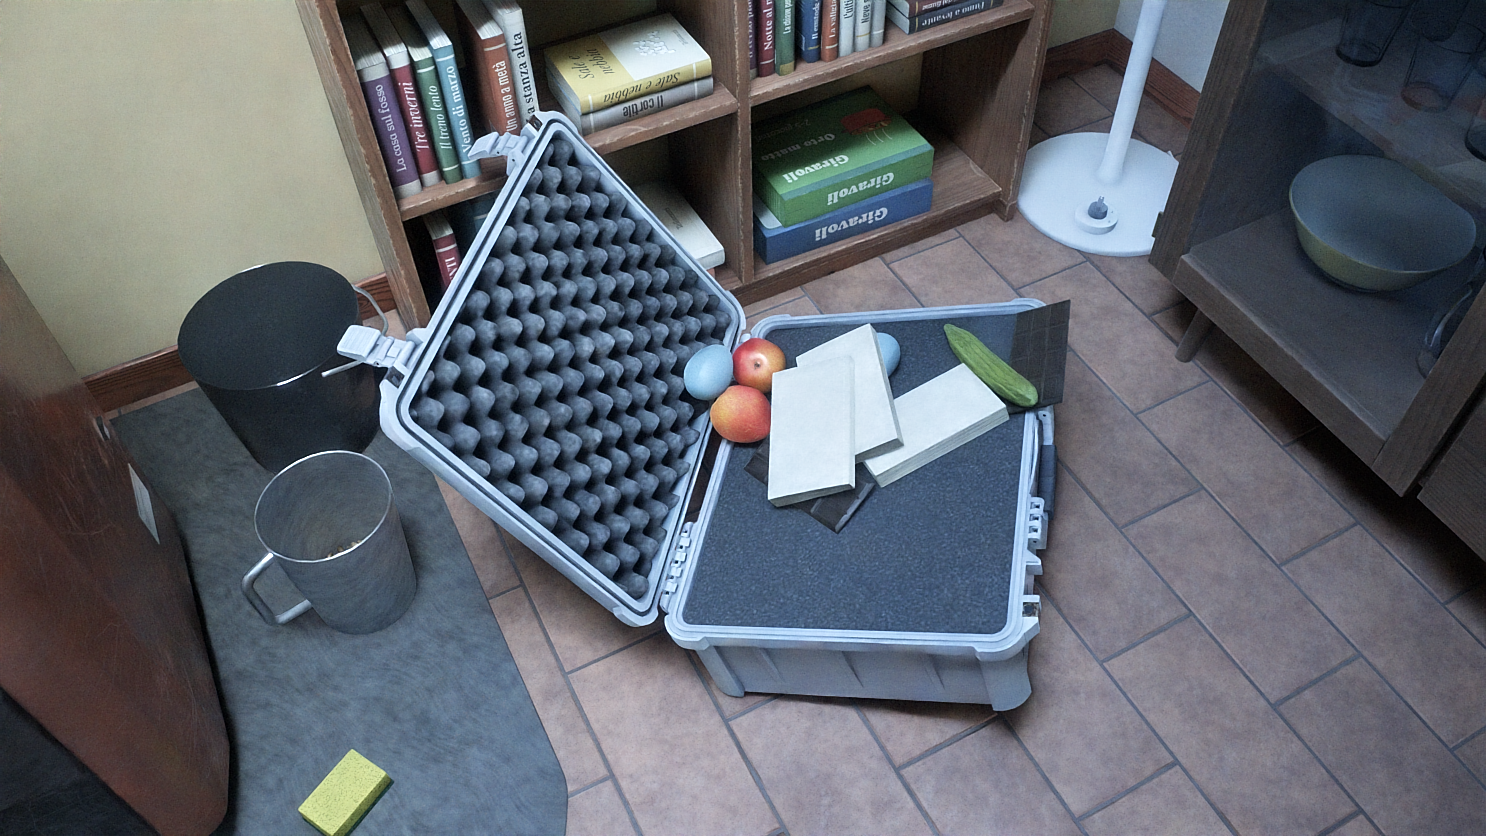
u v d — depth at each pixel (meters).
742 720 1.415
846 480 1.341
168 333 1.730
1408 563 1.529
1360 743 1.370
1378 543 1.553
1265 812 1.320
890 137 1.861
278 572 1.564
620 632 1.498
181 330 1.556
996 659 1.196
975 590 1.249
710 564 1.384
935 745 1.388
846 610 1.282
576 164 1.472
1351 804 1.322
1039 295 1.871
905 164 1.835
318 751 1.396
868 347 1.435
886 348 1.461
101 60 1.413
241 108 1.543
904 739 1.393
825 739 1.396
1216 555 1.547
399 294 1.680
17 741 1.021
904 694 1.339
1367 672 1.429
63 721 1.031
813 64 1.606
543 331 1.344
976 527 1.303
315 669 1.468
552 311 1.347
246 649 1.489
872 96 1.934
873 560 1.316
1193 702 1.412
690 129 1.769
